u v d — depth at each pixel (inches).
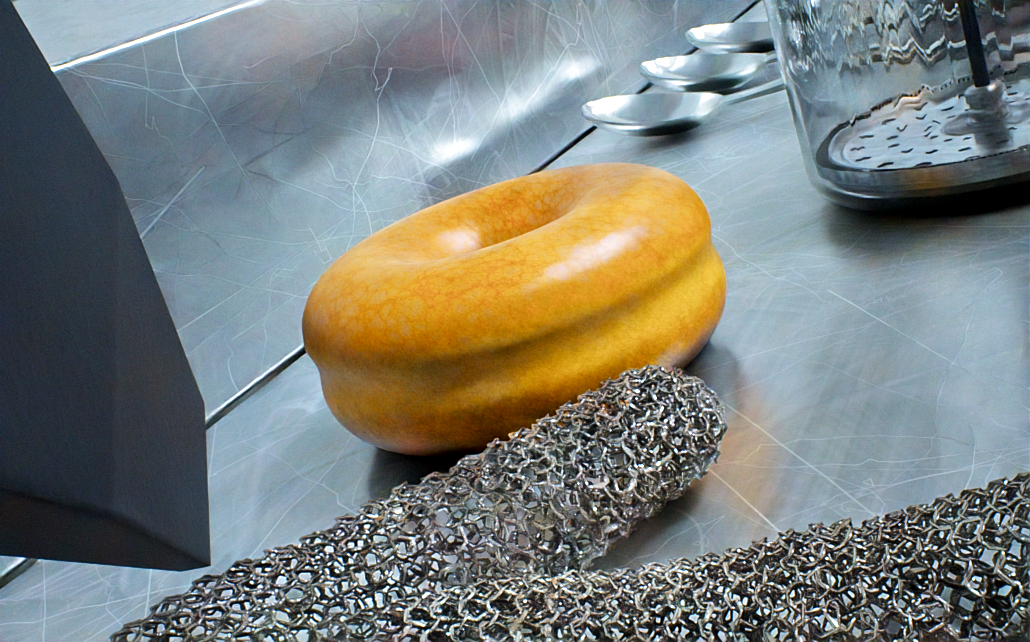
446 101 18.34
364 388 10.11
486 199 11.94
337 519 7.69
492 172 19.22
